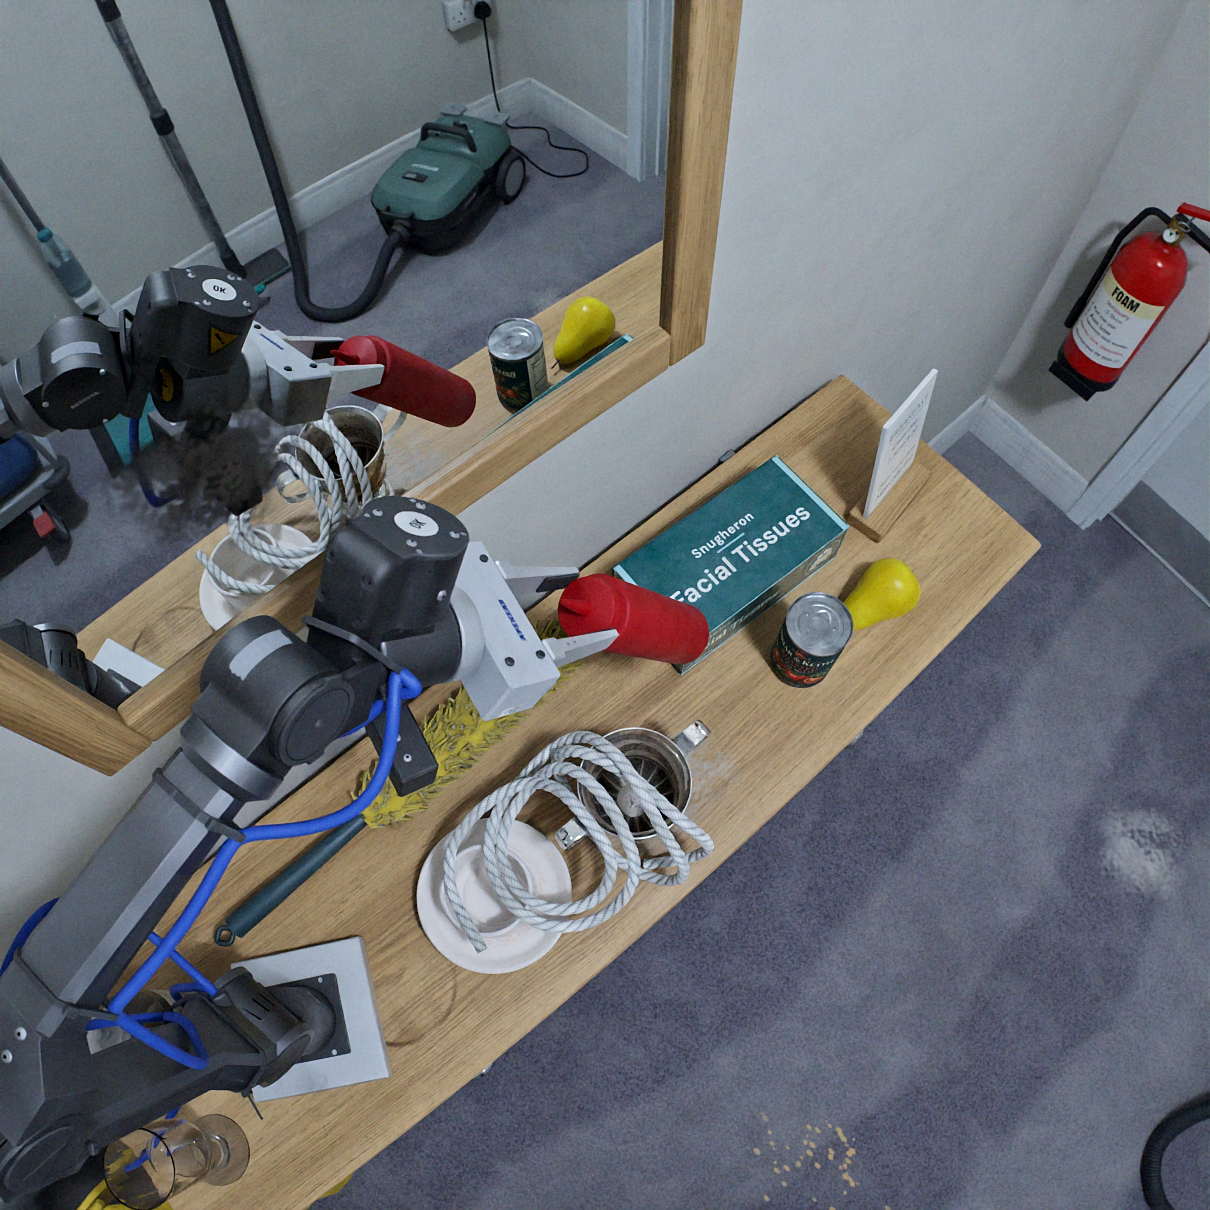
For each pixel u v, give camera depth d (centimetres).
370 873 79.2
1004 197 104.8
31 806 55.7
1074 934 148.8
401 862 79.7
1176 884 152.0
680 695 87.1
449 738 81.0
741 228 68.0
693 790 82.9
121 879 34.5
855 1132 134.9
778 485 89.6
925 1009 144.0
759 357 89.5
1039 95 87.7
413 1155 133.4
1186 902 150.3
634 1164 133.2
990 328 149.9
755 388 94.9
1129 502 181.0
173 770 36.6
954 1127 134.5
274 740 36.8
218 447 44.3
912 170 80.8
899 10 58.2
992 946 148.6
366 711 43.2
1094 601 179.6
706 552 86.1
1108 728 166.8
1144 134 118.0
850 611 87.5
